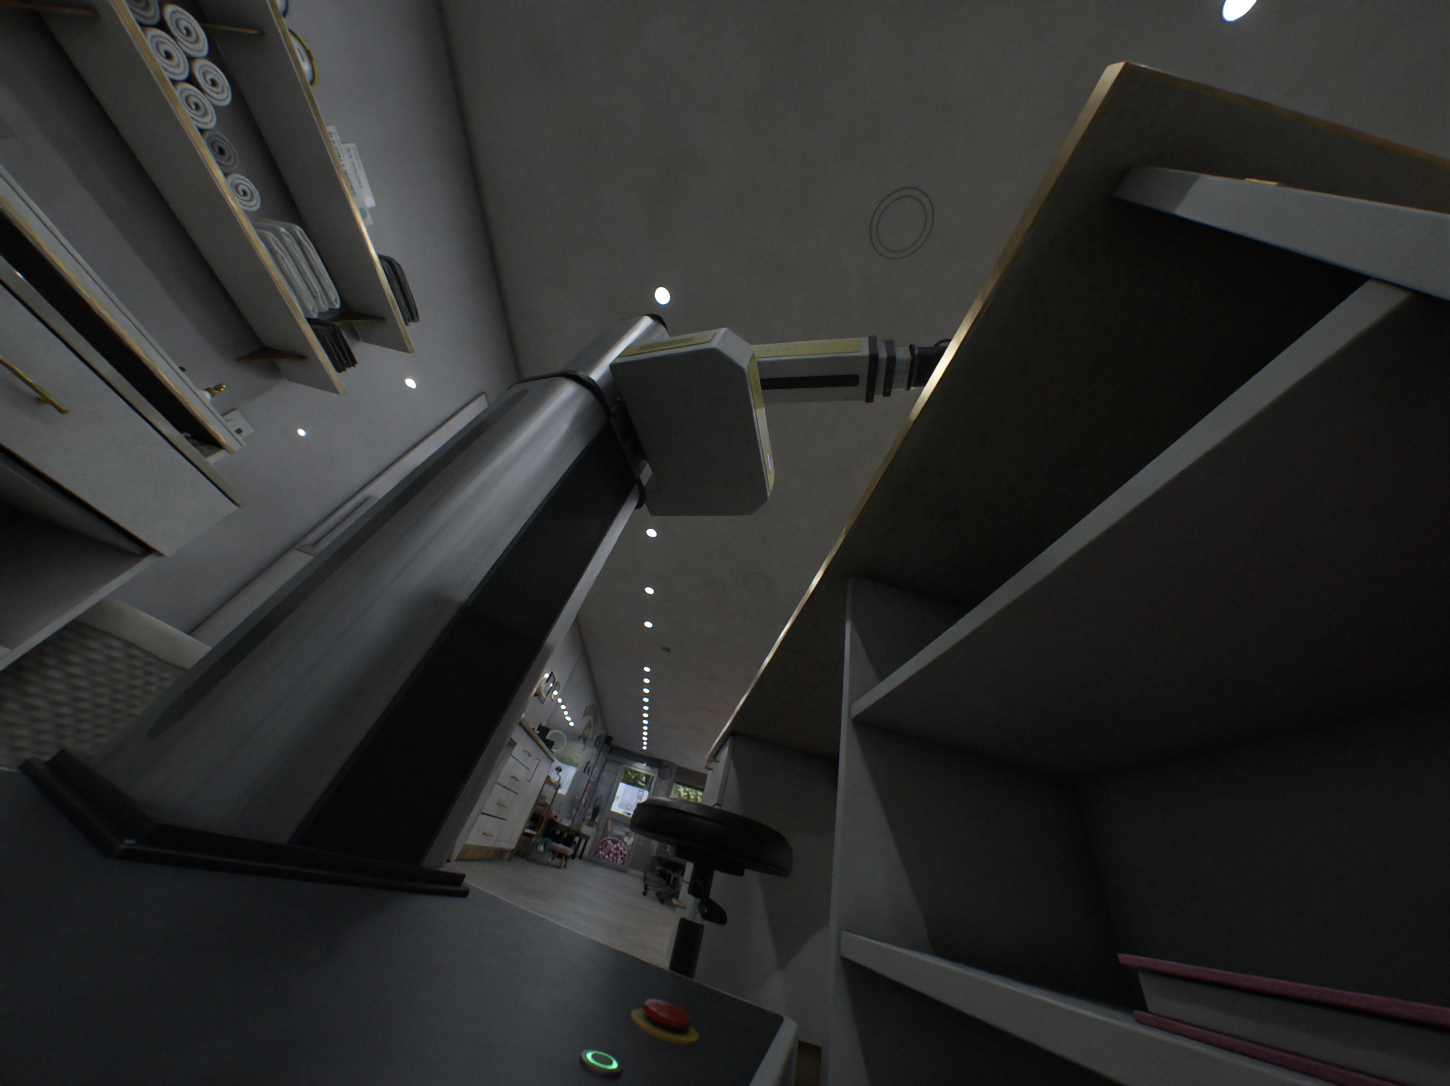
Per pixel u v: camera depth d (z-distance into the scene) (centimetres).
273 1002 14.1
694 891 74.9
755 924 102.0
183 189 85.9
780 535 303.8
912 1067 29.2
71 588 72.3
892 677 39.6
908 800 41.9
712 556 342.6
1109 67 22.6
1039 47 112.3
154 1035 10.7
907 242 156.8
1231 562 19.7
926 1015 31.2
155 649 85.2
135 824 21.7
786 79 131.2
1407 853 22.2
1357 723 25.7
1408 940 21.3
